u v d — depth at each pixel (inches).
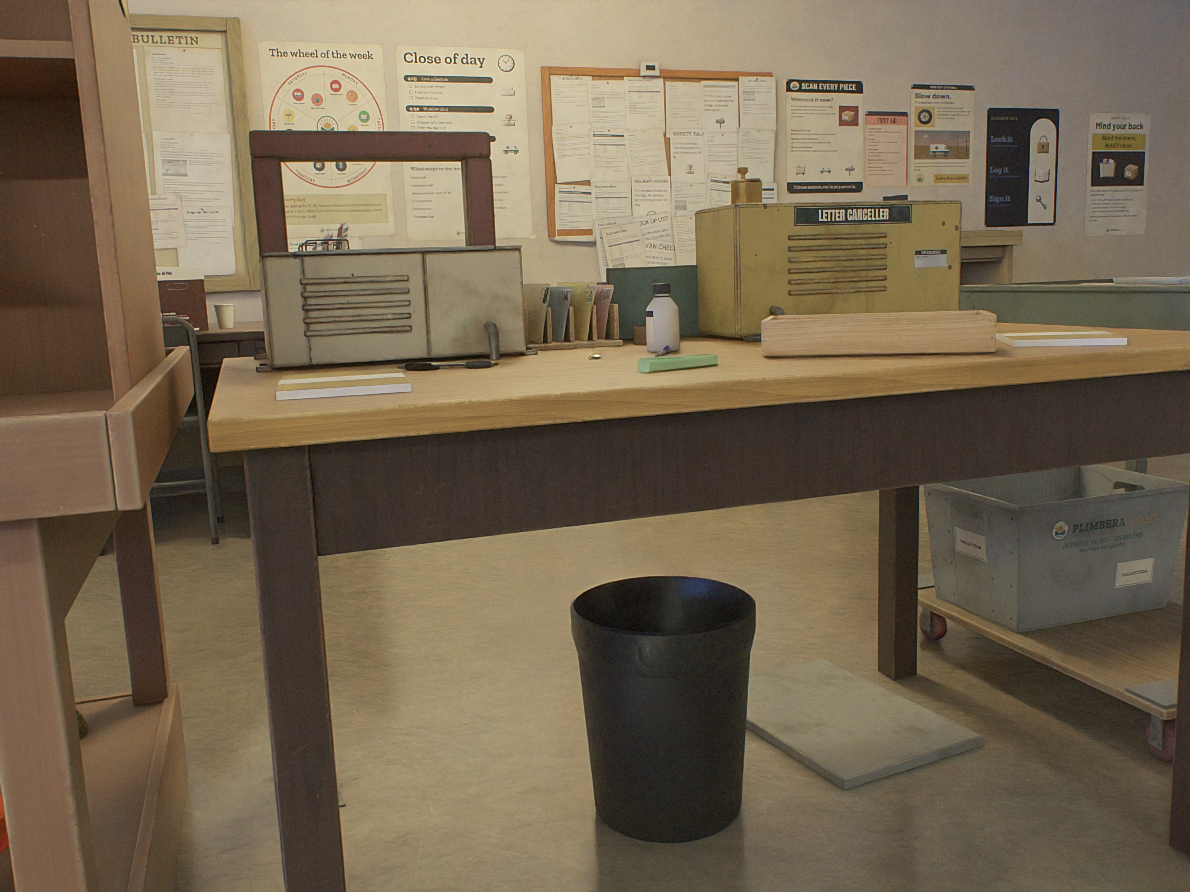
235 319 190.00
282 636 42.72
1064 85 240.87
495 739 83.39
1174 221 257.12
